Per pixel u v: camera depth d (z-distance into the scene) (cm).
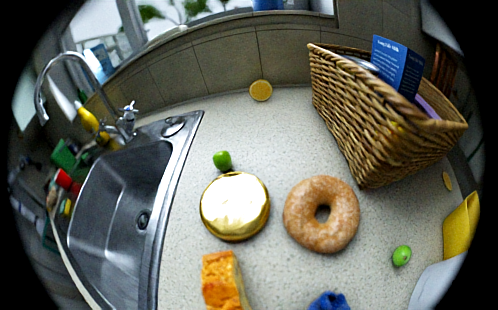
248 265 12.0
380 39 10.0
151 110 39.8
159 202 18.2
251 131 24.5
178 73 31.0
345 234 9.8
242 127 25.6
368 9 11.0
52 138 44.5
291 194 13.9
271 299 9.1
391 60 10.0
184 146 24.8
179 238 14.7
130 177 42.0
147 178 40.8
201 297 9.8
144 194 40.9
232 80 33.3
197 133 27.1
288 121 24.6
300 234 11.4
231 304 7.4
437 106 8.7
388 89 6.0
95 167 32.2
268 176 18.4
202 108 33.6
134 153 31.6
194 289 10.5
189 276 11.5
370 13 11.7
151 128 33.2
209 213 15.1
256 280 10.8
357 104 11.3
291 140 21.6
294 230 11.8
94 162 32.2
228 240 14.0
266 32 23.2
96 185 31.7
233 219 14.2
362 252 9.6
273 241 13.2
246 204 15.1
